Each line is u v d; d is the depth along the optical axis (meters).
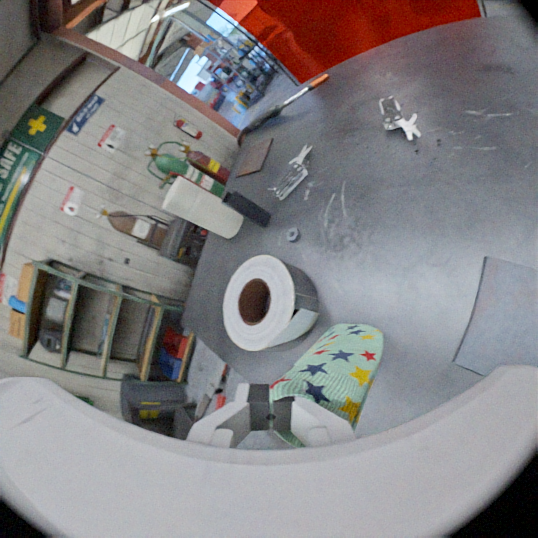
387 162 0.223
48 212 1.302
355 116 0.296
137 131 1.905
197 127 2.442
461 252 0.121
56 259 1.359
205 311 0.435
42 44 0.807
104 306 1.672
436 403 0.083
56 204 1.359
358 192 0.250
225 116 5.323
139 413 1.266
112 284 1.754
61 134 1.309
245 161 0.566
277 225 0.360
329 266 0.248
